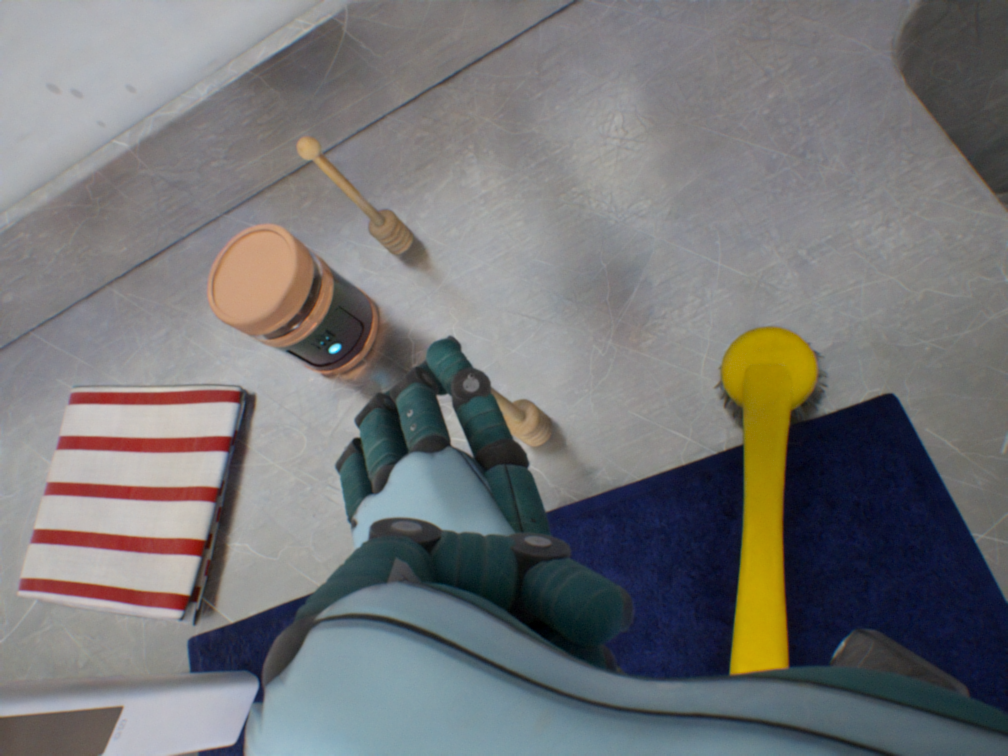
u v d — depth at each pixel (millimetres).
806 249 390
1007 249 353
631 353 409
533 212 461
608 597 117
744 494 331
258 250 418
